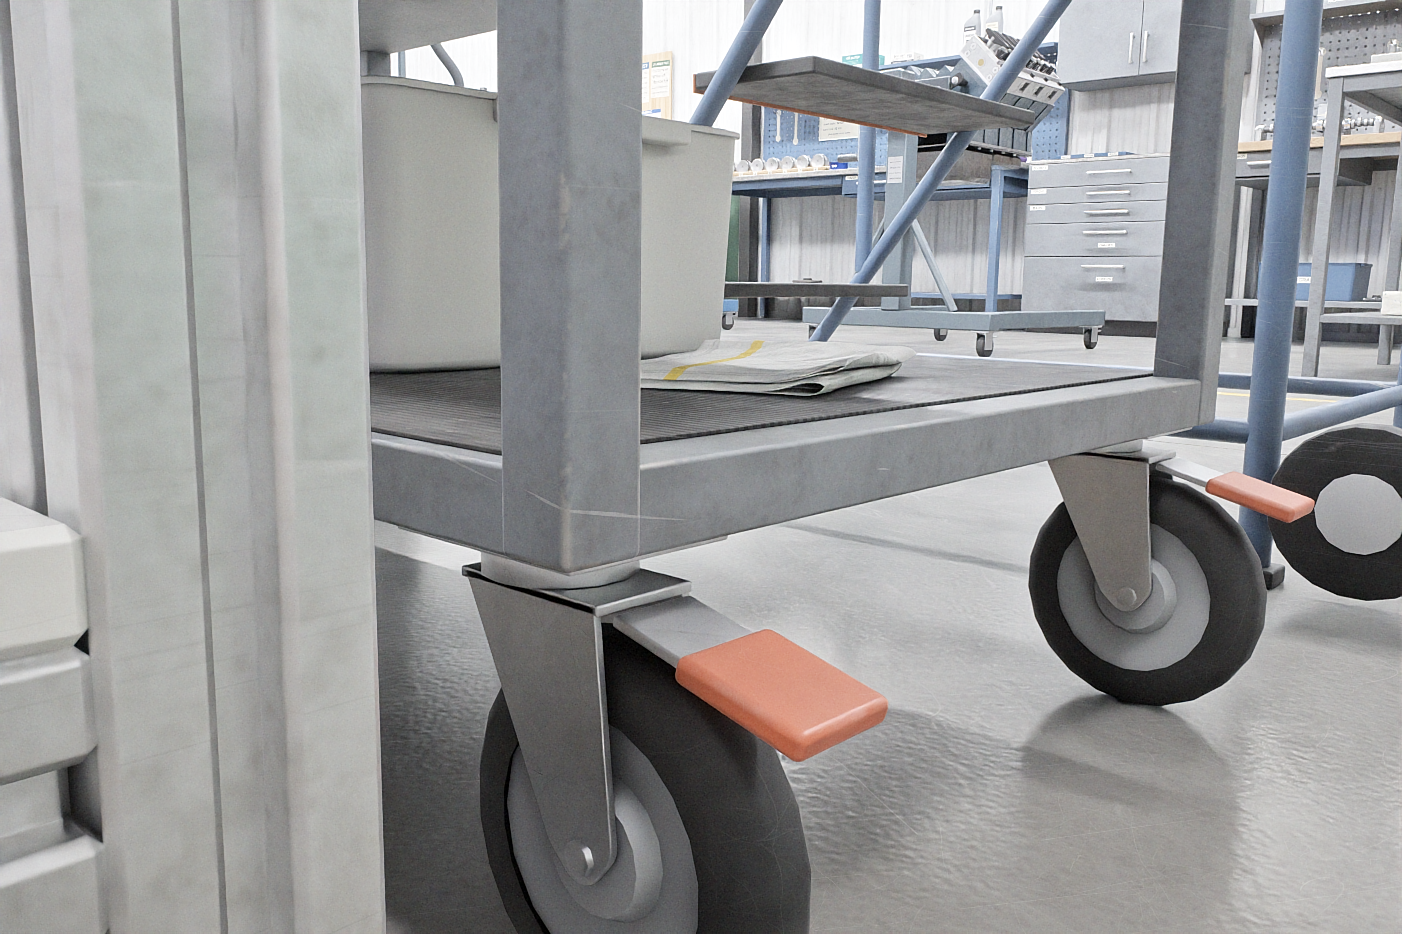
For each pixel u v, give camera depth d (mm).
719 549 1073
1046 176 5929
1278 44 5592
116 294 107
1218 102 643
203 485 117
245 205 120
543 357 309
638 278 320
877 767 595
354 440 127
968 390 555
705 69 8165
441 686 704
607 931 371
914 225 4028
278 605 125
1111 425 577
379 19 1067
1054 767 598
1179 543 656
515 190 310
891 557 1051
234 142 120
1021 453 507
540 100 299
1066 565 705
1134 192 5630
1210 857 506
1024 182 6224
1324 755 619
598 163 304
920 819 538
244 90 118
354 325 126
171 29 108
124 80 105
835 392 536
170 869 117
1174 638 665
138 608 112
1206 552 643
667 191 718
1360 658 783
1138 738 638
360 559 130
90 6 102
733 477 362
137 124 107
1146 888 479
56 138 103
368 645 132
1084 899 470
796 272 7784
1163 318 676
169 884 117
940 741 630
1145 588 664
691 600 363
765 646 336
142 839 115
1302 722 665
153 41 107
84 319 105
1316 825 538
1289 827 535
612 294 313
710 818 325
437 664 744
